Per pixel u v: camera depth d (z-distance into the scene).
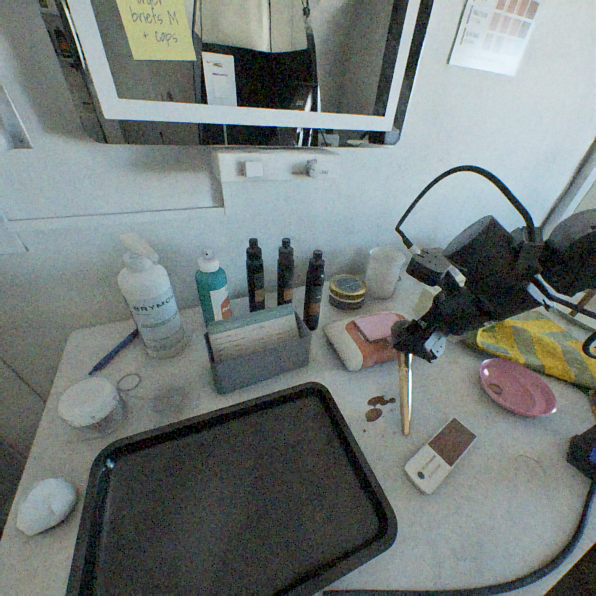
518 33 0.547
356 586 0.265
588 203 1.017
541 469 0.365
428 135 0.603
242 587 0.257
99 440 0.357
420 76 0.520
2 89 0.323
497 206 0.857
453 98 0.575
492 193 0.810
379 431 0.393
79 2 0.294
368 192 0.626
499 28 0.525
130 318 0.567
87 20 0.303
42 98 0.342
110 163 0.407
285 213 0.572
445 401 0.441
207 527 0.291
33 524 0.265
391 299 0.665
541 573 0.276
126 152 0.407
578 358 0.503
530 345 0.540
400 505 0.321
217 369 0.382
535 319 0.632
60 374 0.433
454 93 0.570
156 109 0.370
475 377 0.485
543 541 0.303
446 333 0.374
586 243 0.237
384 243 0.746
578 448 0.368
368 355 0.455
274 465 0.344
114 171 0.414
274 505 0.310
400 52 0.454
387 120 0.514
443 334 0.370
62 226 0.419
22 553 0.267
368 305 0.639
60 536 0.279
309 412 0.406
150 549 0.274
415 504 0.323
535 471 0.363
